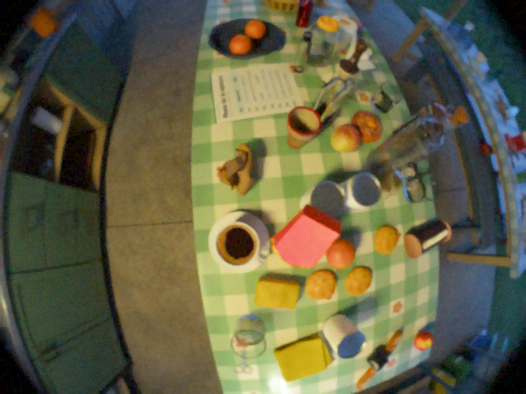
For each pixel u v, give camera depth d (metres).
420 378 0.991
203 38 0.577
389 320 0.436
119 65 1.423
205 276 0.448
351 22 0.495
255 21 0.499
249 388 0.392
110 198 1.203
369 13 1.710
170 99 1.347
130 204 1.203
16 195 0.417
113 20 1.376
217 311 0.434
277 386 0.395
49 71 0.507
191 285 1.134
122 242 1.156
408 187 0.473
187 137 1.294
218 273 0.450
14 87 0.346
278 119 0.521
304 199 0.432
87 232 0.932
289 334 0.428
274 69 0.551
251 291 0.446
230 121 0.516
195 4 1.617
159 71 1.400
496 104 0.654
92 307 0.810
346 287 0.445
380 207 0.490
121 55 1.451
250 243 0.414
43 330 0.392
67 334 0.530
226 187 0.485
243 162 0.427
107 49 1.465
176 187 1.234
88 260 0.894
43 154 0.735
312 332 0.430
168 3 1.641
